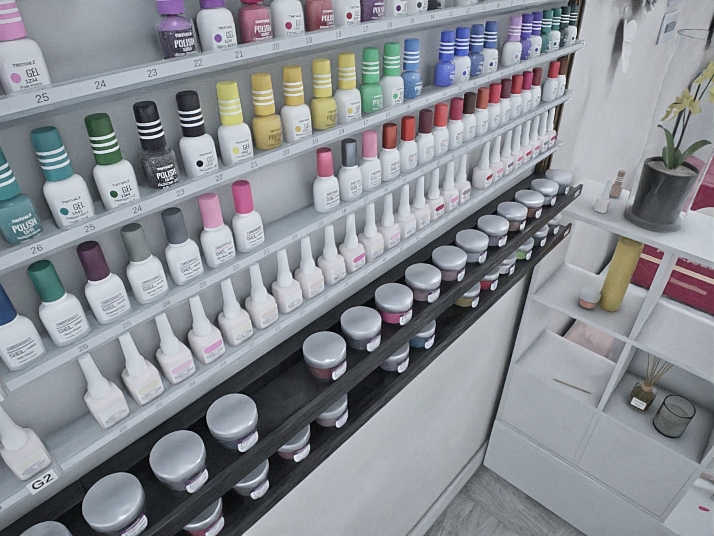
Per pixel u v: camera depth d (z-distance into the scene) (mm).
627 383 1430
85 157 360
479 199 788
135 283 402
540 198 908
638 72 1404
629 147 1679
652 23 1325
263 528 808
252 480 553
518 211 867
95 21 327
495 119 752
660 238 1054
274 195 519
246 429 501
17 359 347
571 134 1167
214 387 568
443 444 1400
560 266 1451
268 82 418
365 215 656
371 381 726
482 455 1790
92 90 301
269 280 566
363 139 559
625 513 1443
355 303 690
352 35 445
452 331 796
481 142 715
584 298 1270
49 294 350
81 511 454
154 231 429
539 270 1296
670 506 1320
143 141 363
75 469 464
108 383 424
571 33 844
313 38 413
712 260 981
